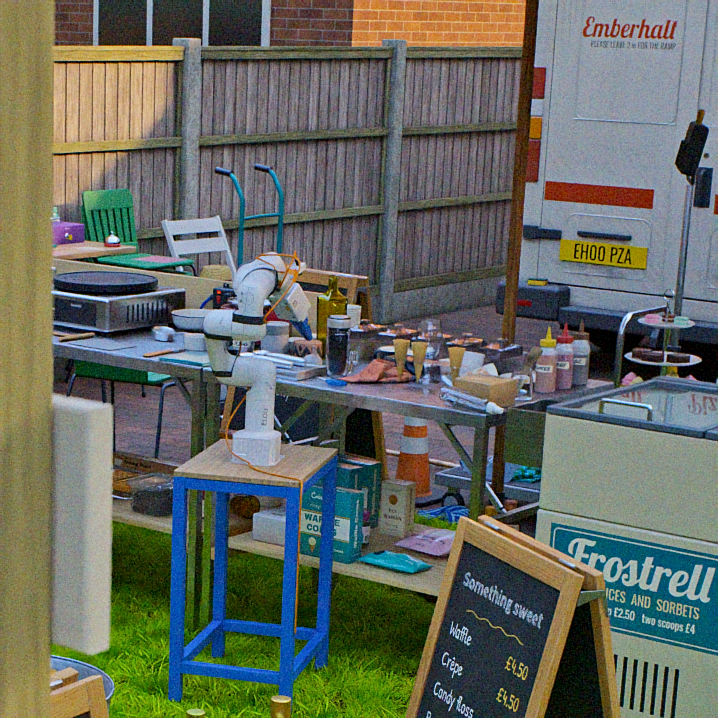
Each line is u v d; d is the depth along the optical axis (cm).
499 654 422.1
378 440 790.6
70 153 1037.4
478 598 432.8
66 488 72.2
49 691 74.6
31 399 70.5
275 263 553.6
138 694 580.5
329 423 668.7
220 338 543.7
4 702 72.8
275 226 1180.3
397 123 1241.9
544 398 572.4
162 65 1077.0
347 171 1223.2
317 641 588.6
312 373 596.0
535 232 1102.5
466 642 434.9
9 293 68.6
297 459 568.1
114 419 876.1
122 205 1052.2
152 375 825.4
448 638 442.1
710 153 1030.8
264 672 560.1
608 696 410.7
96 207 1037.5
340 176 1219.2
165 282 702.3
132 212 1058.2
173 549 557.4
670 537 520.2
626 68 1050.6
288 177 1180.1
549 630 405.1
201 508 625.7
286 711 338.8
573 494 535.9
